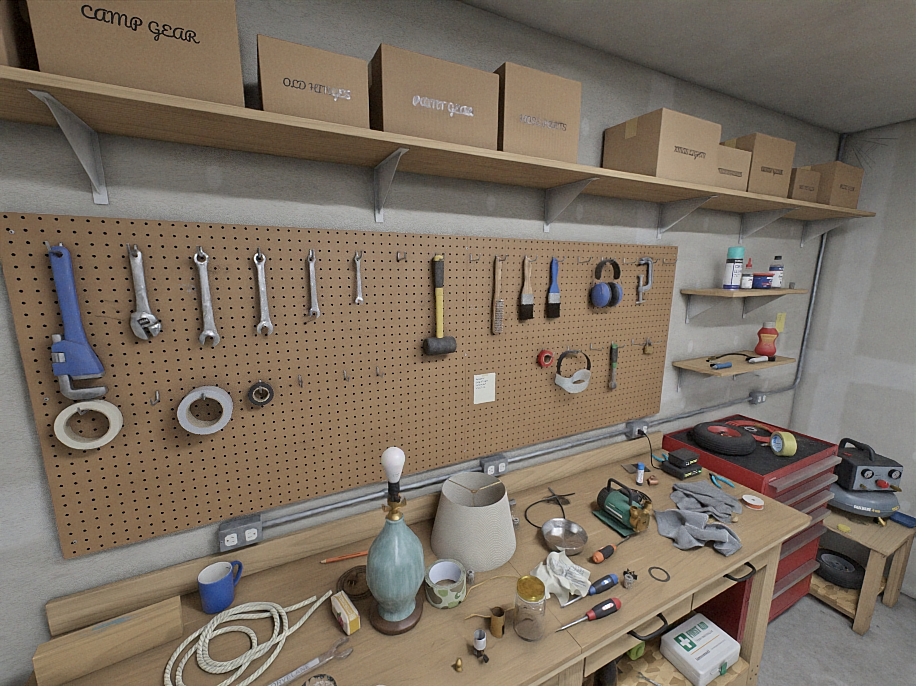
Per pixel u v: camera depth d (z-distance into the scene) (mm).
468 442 1450
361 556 1247
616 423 1857
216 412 1052
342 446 1230
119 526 998
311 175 1080
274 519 1184
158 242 934
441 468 1446
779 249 2240
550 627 1010
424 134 977
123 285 918
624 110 1546
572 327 1587
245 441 1098
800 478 1722
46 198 855
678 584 1152
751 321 2240
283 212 1065
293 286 1084
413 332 1272
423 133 976
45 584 972
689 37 1356
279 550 1199
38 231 839
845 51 1442
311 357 1140
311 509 1233
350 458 1249
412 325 1266
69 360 866
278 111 819
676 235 1817
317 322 1130
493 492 1399
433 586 1059
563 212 1497
